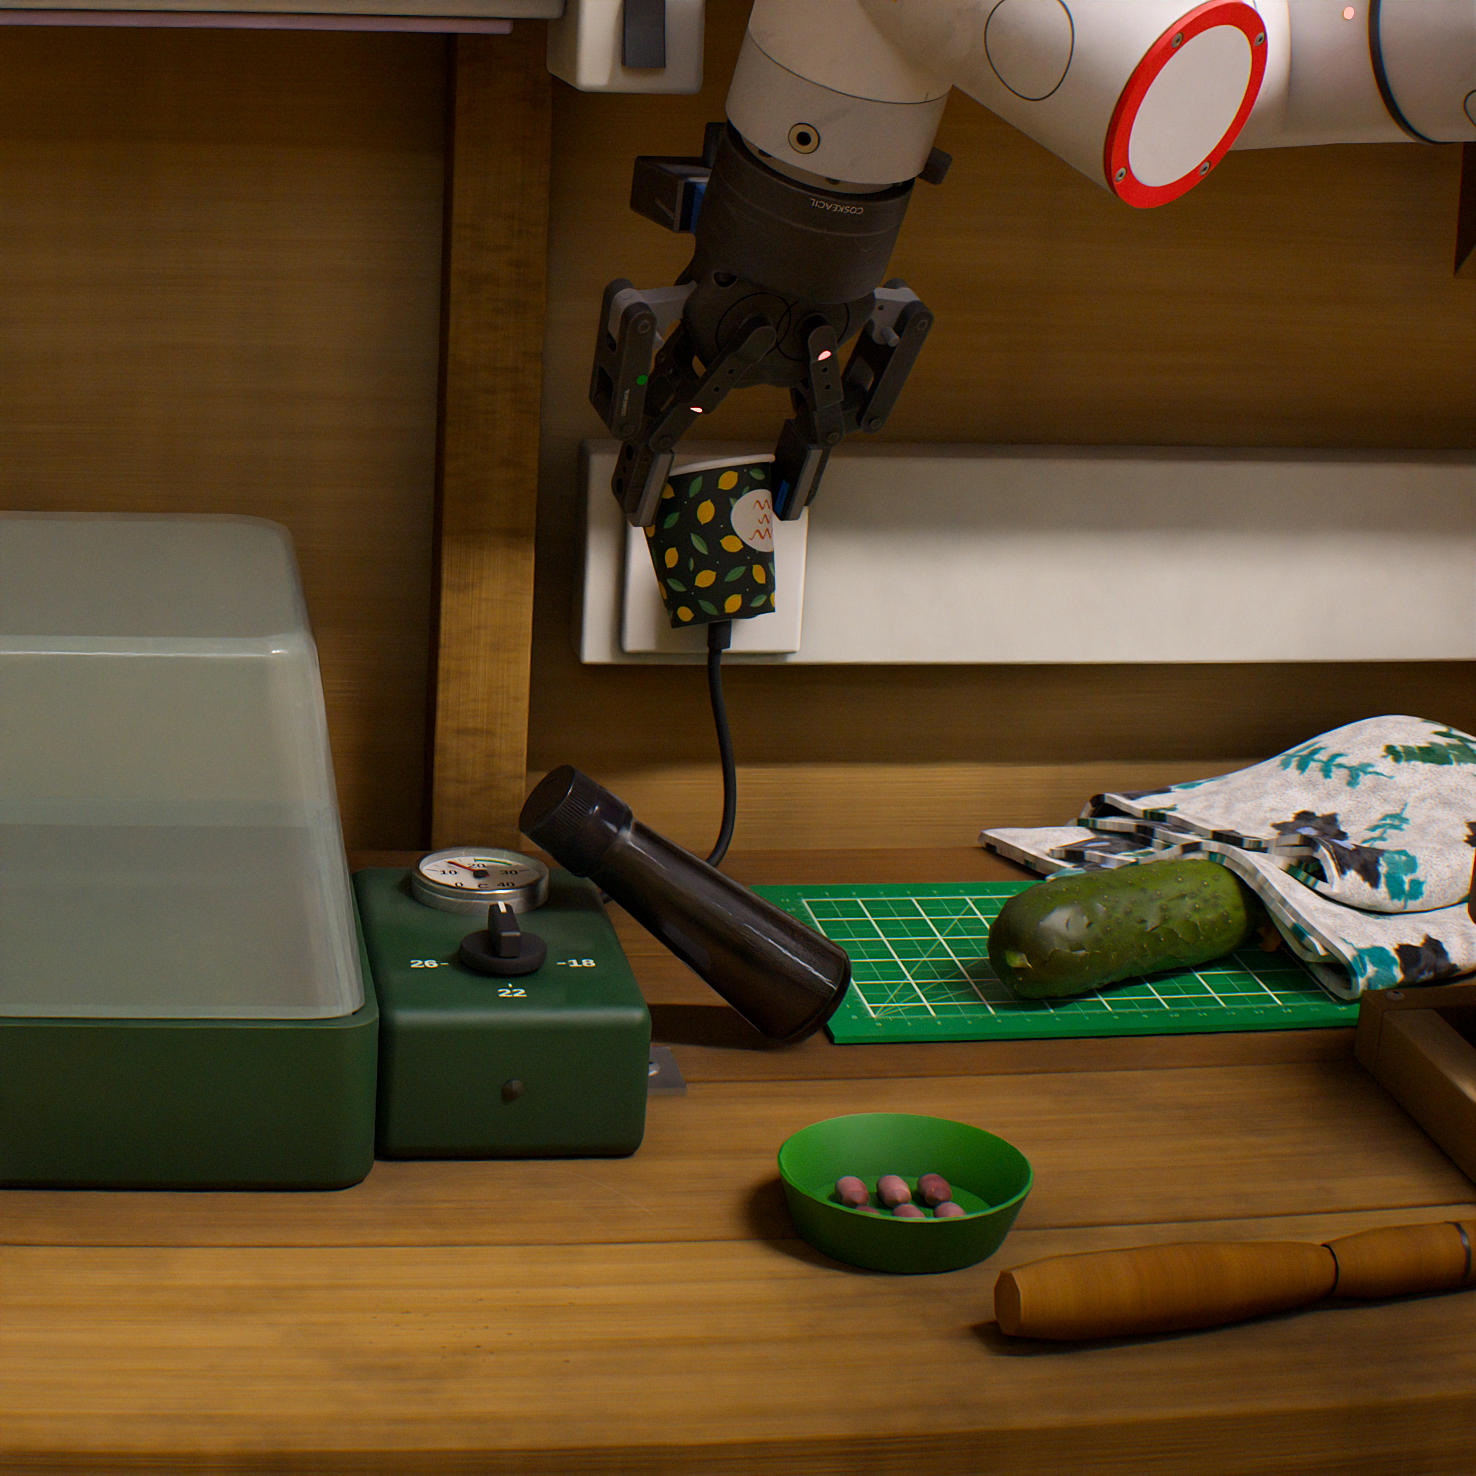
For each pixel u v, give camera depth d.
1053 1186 1.049
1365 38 0.995
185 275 1.398
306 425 1.414
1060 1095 1.130
